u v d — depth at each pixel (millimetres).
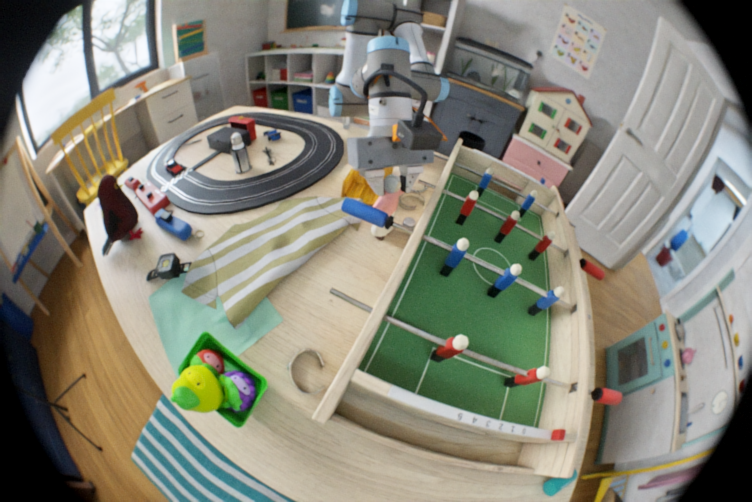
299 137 658
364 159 296
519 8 845
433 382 251
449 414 158
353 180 517
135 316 238
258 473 160
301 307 323
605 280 1240
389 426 229
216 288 308
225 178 490
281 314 310
